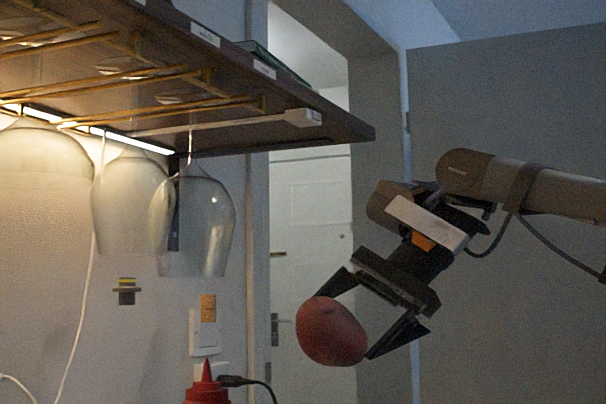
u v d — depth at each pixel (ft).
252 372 4.442
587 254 6.725
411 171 8.051
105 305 3.362
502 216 7.084
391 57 7.876
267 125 3.322
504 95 7.263
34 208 3.022
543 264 6.864
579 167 6.876
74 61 2.403
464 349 7.020
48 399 2.981
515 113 7.192
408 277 2.634
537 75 7.166
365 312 7.538
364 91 7.935
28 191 3.000
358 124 3.468
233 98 2.609
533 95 7.151
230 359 4.302
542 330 6.771
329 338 2.478
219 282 4.275
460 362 7.015
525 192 2.496
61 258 3.136
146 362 3.591
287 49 11.455
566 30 7.116
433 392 7.067
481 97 7.350
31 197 3.012
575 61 7.043
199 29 2.254
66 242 3.173
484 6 9.820
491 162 2.602
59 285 3.109
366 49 7.739
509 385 6.805
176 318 3.855
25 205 2.978
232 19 4.707
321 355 2.506
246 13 4.871
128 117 2.878
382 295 2.807
